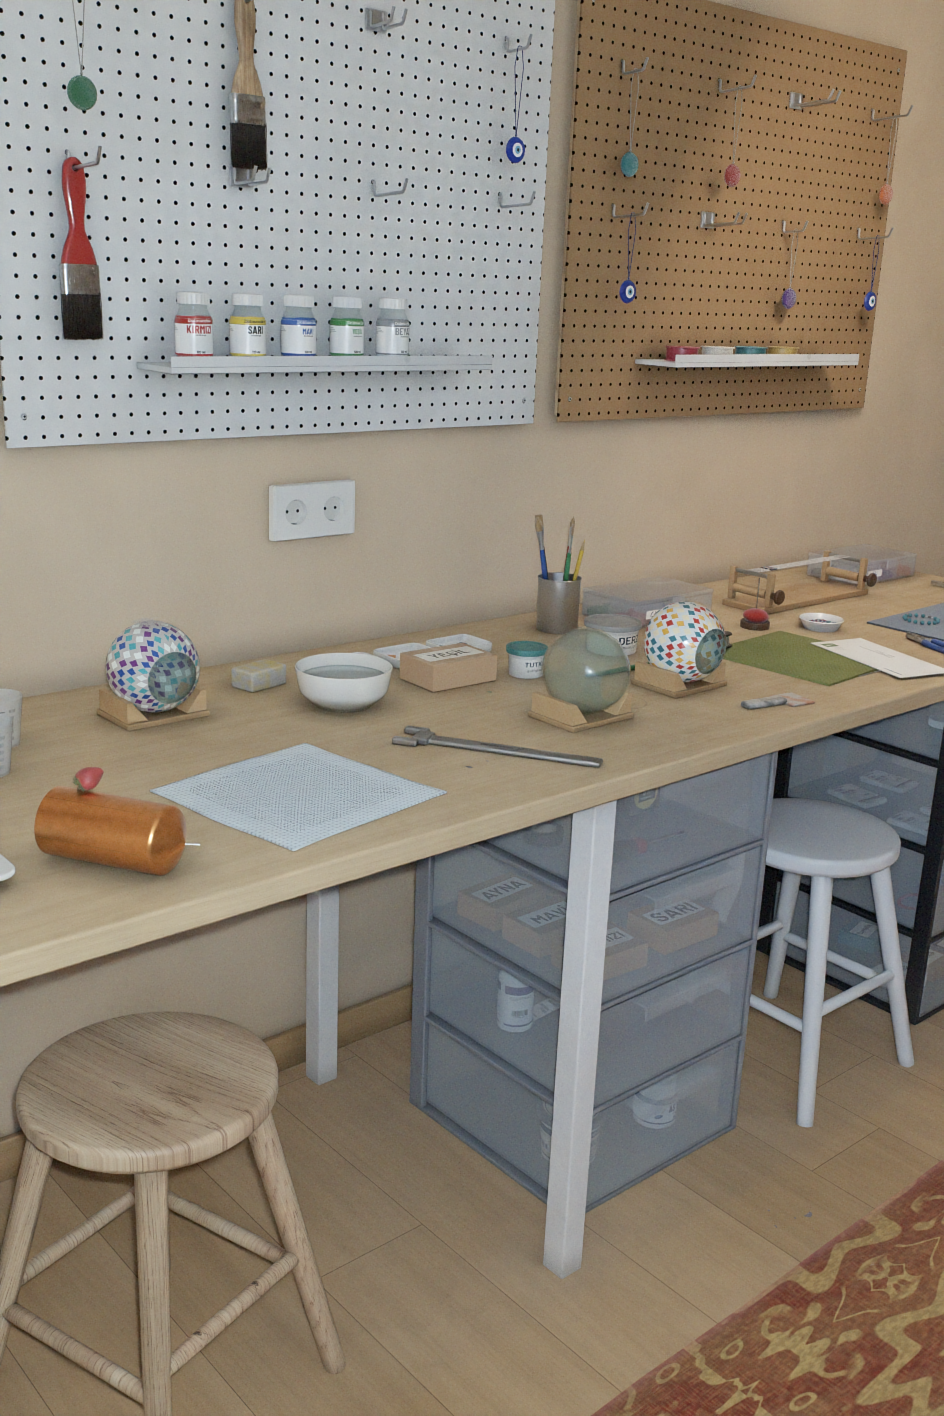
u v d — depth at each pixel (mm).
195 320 1817
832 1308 1857
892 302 3000
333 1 1910
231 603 2075
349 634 2240
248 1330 1785
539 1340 1789
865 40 2683
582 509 2525
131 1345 1752
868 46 2694
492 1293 1869
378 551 2236
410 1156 2153
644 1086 2054
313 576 2163
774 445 2853
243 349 1880
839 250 2796
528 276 2270
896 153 2875
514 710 1900
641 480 2611
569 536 2342
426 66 2037
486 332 2241
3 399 1749
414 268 2115
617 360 2456
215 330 1919
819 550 3055
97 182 1756
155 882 1322
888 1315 1851
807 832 2340
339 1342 1719
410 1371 1730
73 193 1717
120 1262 1898
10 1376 1696
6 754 1648
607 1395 1705
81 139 1729
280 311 1979
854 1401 1706
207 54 1810
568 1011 1791
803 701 1985
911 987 2595
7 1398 1663
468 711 1887
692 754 1750
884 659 2227
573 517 2339
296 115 1917
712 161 2487
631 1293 1880
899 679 2135
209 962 2221
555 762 1700
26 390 1764
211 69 1819
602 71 2263
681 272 2507
